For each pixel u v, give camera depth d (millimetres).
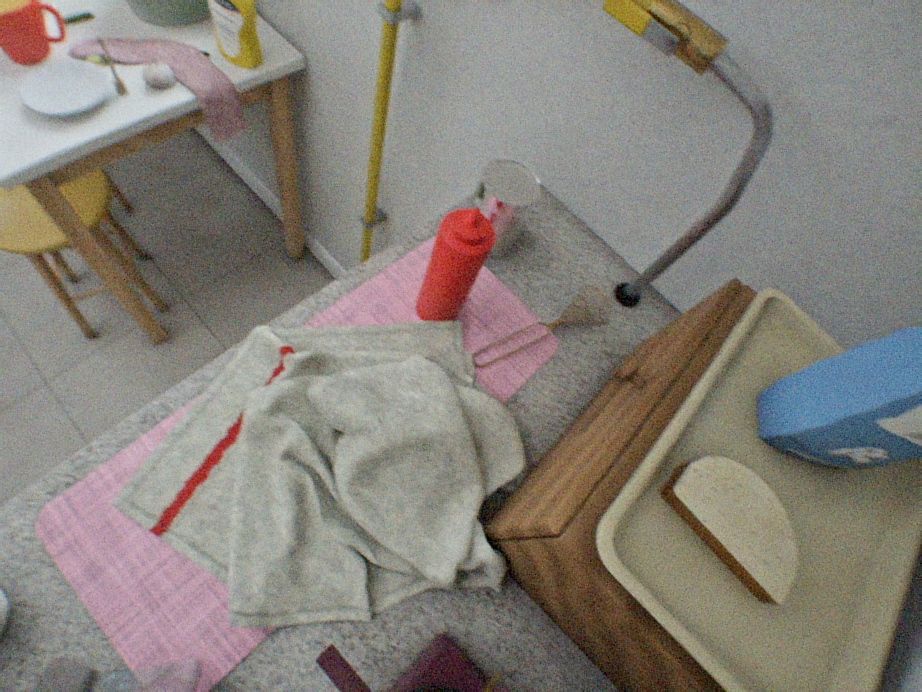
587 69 554
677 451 347
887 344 285
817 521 350
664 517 321
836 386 313
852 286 483
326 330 522
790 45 399
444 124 788
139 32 860
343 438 454
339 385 430
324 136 1096
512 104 665
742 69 439
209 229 1543
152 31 869
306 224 1516
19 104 727
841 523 355
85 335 1279
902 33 338
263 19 978
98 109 760
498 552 420
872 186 418
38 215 950
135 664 357
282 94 1001
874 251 448
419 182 940
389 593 427
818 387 328
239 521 411
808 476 366
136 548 393
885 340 287
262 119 1282
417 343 543
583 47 541
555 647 442
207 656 372
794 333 428
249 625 380
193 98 821
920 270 427
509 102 666
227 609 391
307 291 1532
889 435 291
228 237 1547
